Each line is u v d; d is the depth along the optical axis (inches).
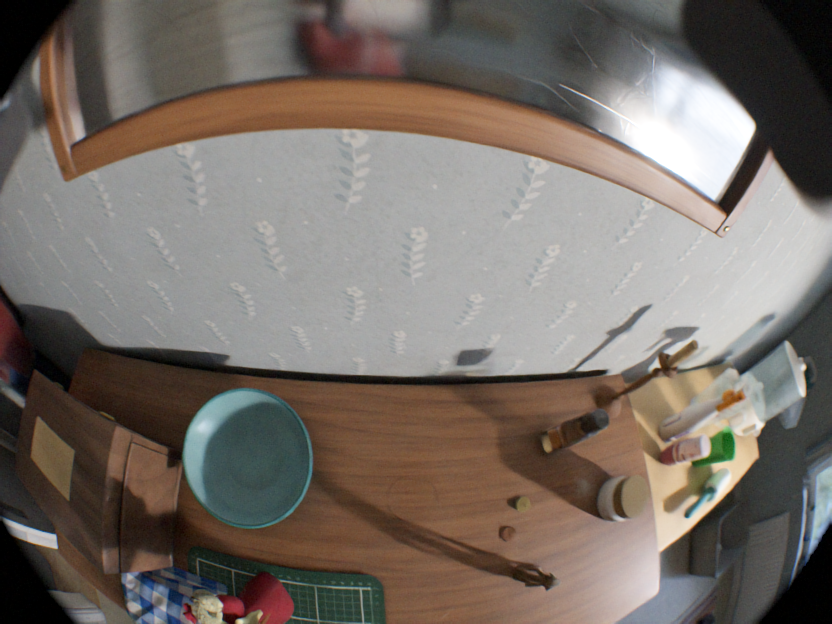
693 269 8.68
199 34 2.30
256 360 13.06
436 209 6.74
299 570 8.03
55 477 2.95
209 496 8.24
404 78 3.83
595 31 2.70
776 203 4.76
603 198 6.34
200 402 11.71
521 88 3.93
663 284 9.50
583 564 9.09
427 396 14.23
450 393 14.50
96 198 4.46
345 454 11.85
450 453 12.58
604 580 8.27
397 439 12.68
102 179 4.11
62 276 6.31
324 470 11.23
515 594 8.28
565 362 15.19
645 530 9.92
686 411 14.51
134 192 4.87
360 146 5.28
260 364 13.45
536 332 11.98
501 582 8.73
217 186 5.49
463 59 3.55
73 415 5.00
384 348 12.36
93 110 2.27
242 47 2.84
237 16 2.30
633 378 20.39
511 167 5.79
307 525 9.53
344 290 9.06
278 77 3.50
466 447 12.85
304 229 6.94
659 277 9.11
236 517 7.98
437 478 11.77
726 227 5.49
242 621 3.56
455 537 10.10
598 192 6.20
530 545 9.94
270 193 5.93
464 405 14.19
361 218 6.83
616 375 16.57
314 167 5.56
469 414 13.92
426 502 11.02
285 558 8.33
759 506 22.46
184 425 10.75
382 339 11.72
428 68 3.70
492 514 10.90
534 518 10.82
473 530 10.37
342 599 7.52
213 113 3.40
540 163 5.66
